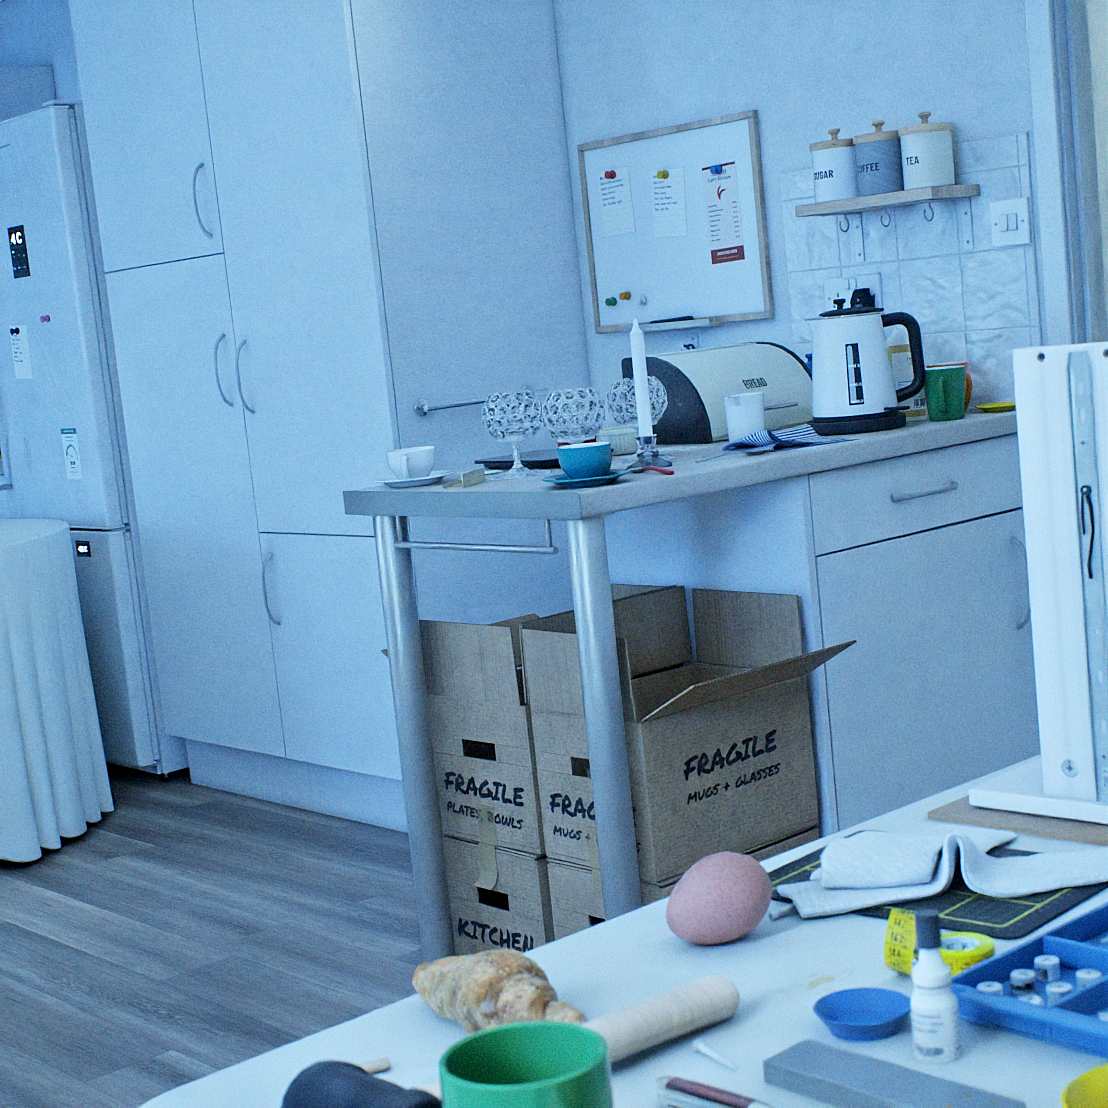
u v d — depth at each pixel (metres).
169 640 5.122
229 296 4.631
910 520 3.425
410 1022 1.237
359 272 4.216
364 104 4.146
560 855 3.226
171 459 4.962
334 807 4.753
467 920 3.457
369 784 4.619
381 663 4.393
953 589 3.512
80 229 5.077
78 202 5.072
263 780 4.989
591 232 4.499
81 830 4.764
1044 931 1.286
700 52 4.167
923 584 3.454
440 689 3.394
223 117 4.523
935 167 3.615
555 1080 0.879
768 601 3.302
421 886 3.399
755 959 1.288
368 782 4.621
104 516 5.158
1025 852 1.453
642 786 3.035
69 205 5.054
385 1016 1.253
